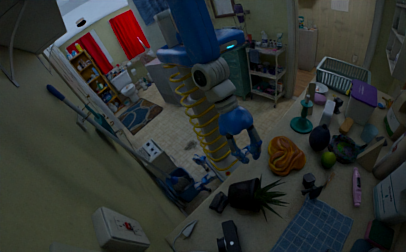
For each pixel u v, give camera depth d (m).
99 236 0.207
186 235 0.449
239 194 0.401
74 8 0.882
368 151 0.315
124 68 3.183
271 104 1.936
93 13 1.661
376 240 0.213
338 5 1.012
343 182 0.368
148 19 1.838
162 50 0.600
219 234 0.434
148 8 1.695
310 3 1.318
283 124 0.583
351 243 0.266
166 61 0.600
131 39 2.952
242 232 0.415
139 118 2.855
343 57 1.571
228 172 1.251
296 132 0.540
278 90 1.831
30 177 0.153
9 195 0.101
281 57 1.517
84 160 0.390
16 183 0.121
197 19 0.227
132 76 3.636
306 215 0.370
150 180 1.286
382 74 0.663
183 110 2.503
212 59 0.298
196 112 0.927
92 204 0.275
